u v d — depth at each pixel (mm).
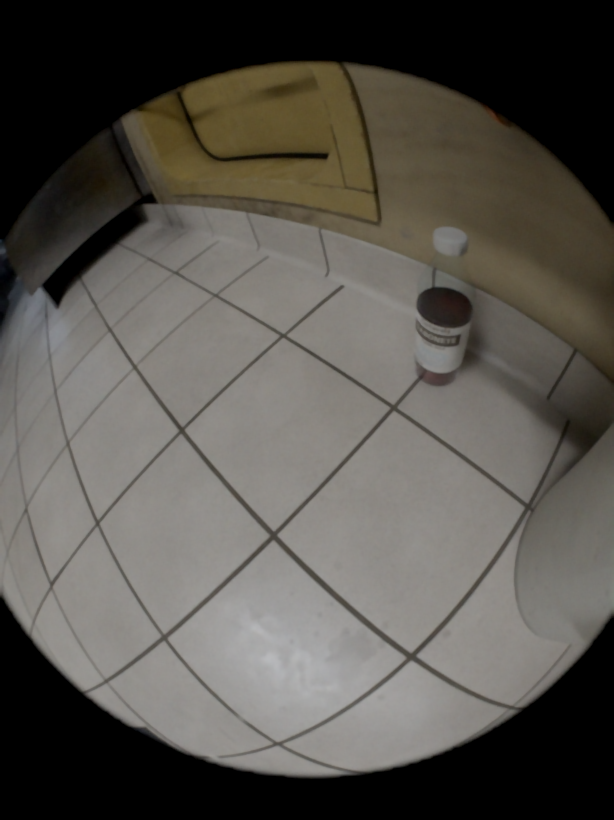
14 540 438
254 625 317
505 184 205
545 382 364
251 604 330
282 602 326
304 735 225
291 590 332
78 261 1157
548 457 335
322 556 345
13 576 388
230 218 648
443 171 250
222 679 283
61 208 628
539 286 276
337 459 398
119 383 561
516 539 301
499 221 254
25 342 897
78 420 543
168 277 718
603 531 121
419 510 347
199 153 634
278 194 465
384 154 281
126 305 707
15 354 893
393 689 248
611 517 115
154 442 469
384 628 291
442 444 380
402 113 202
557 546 190
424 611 291
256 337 529
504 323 359
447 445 378
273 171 472
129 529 405
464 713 198
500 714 165
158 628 327
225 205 622
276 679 277
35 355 779
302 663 285
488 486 340
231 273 648
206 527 387
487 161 195
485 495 337
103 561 386
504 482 337
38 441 555
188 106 442
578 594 131
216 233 759
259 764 181
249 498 396
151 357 570
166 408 499
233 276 640
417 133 221
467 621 271
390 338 472
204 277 668
